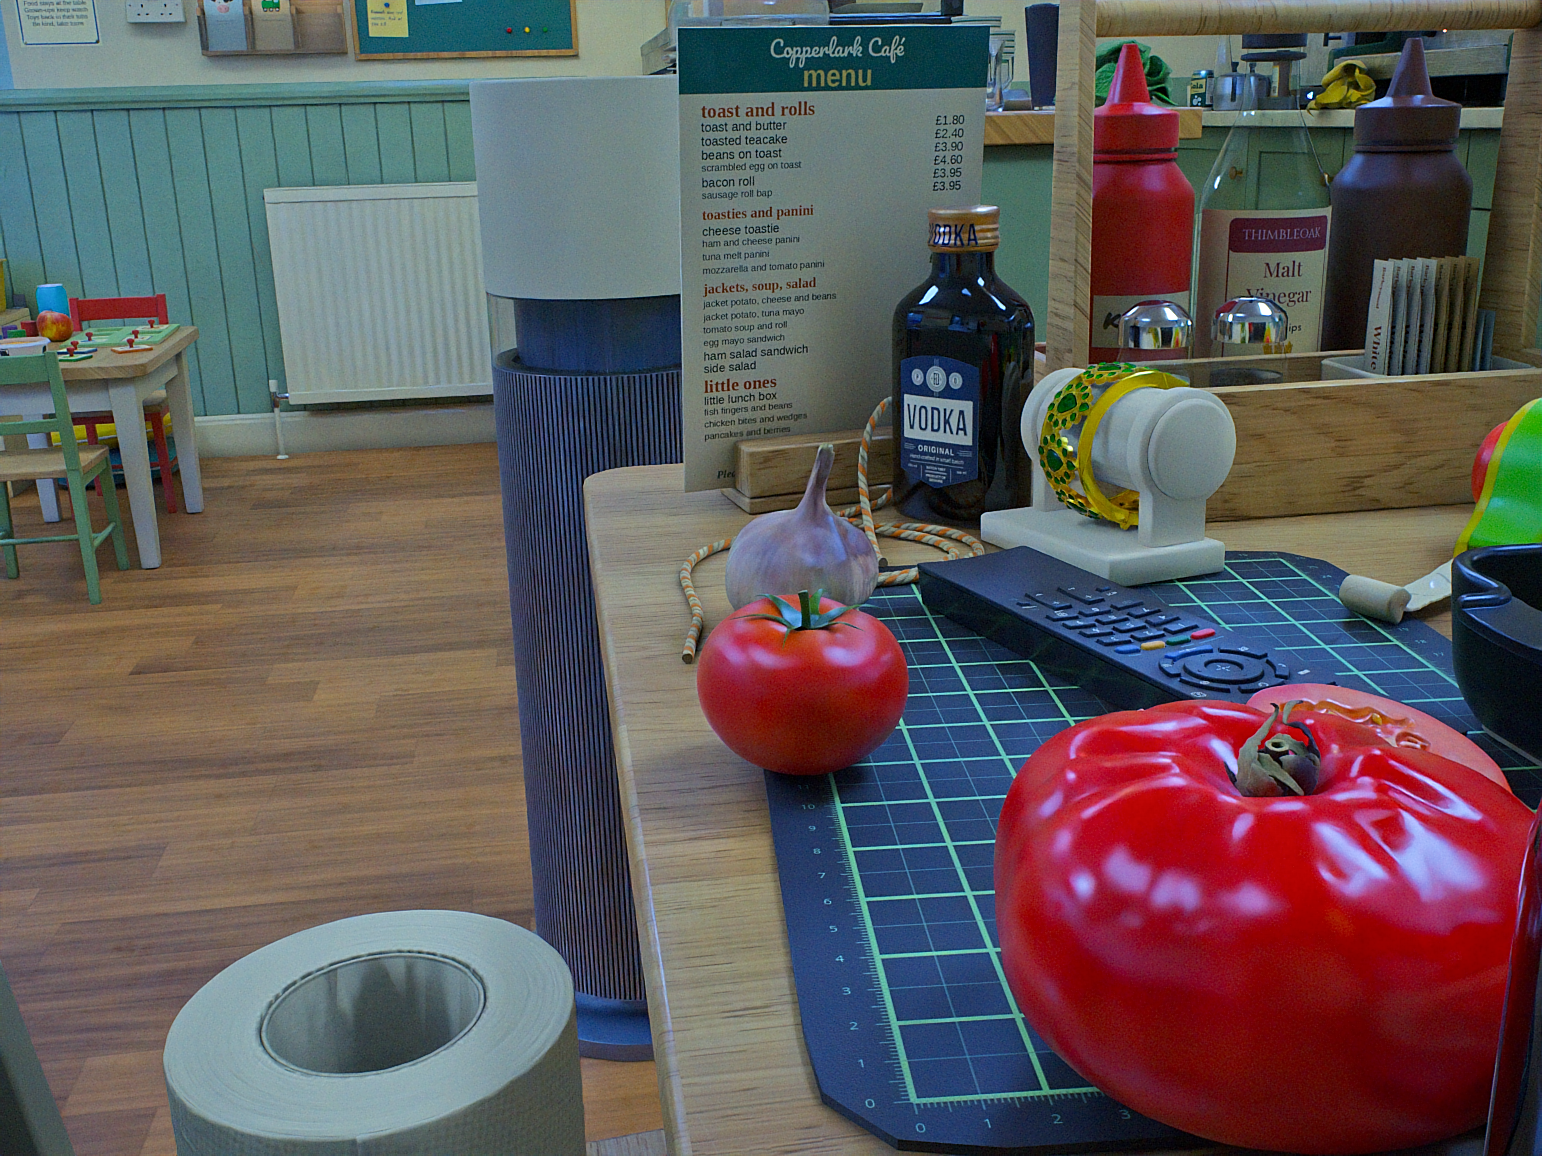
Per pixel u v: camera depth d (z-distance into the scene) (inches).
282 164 166.99
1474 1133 10.74
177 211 166.85
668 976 12.98
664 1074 11.83
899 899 13.95
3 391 124.65
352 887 75.11
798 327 27.85
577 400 54.42
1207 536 25.69
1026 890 10.15
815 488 20.57
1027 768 11.53
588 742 58.39
